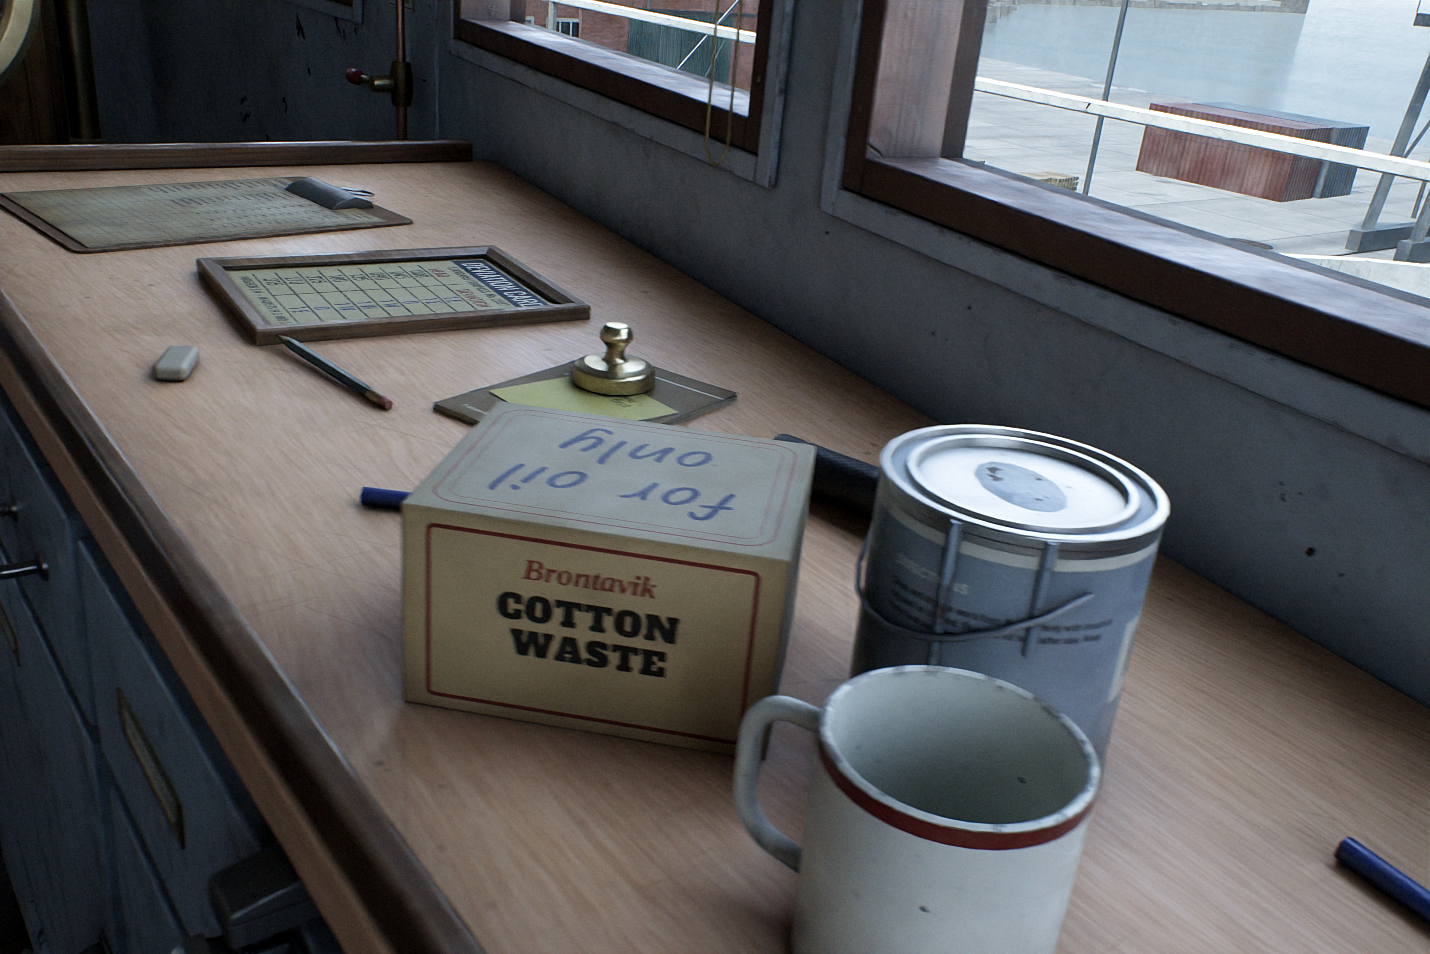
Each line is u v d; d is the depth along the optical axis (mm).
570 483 514
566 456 539
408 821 453
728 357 973
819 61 968
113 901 888
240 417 777
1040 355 794
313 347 906
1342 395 606
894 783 428
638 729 507
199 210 1221
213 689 521
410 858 399
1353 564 622
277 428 767
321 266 1085
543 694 507
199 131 2739
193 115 2754
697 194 1163
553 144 1450
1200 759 535
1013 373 818
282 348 898
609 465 535
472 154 1701
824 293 999
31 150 1308
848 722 404
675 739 506
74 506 775
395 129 1937
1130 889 456
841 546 690
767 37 1017
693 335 1017
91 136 2981
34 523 864
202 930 635
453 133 1761
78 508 704
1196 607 662
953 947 355
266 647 548
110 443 663
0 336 839
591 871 438
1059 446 532
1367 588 617
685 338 1008
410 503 484
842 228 967
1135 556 458
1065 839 352
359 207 1294
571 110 1393
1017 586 450
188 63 2716
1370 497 610
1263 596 670
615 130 1300
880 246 927
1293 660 620
